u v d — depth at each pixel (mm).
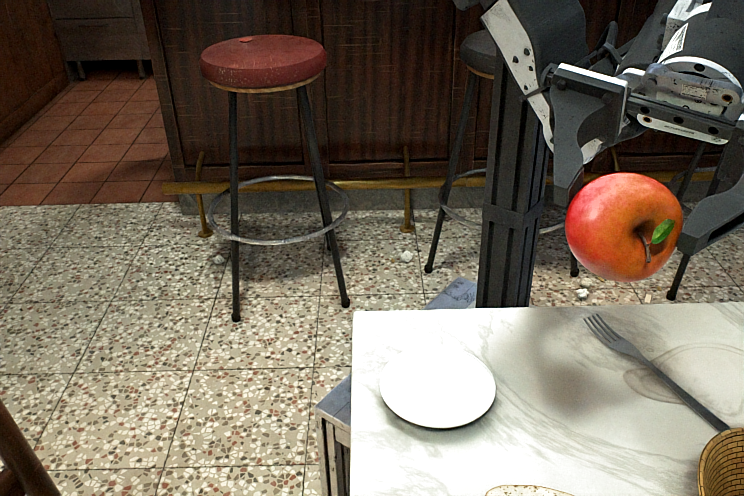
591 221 357
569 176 379
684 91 385
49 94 3694
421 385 701
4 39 3262
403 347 761
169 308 2061
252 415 1676
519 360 738
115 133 3281
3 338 1956
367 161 2462
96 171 2914
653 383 704
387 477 610
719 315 797
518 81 652
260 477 1514
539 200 913
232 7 2153
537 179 879
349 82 2290
